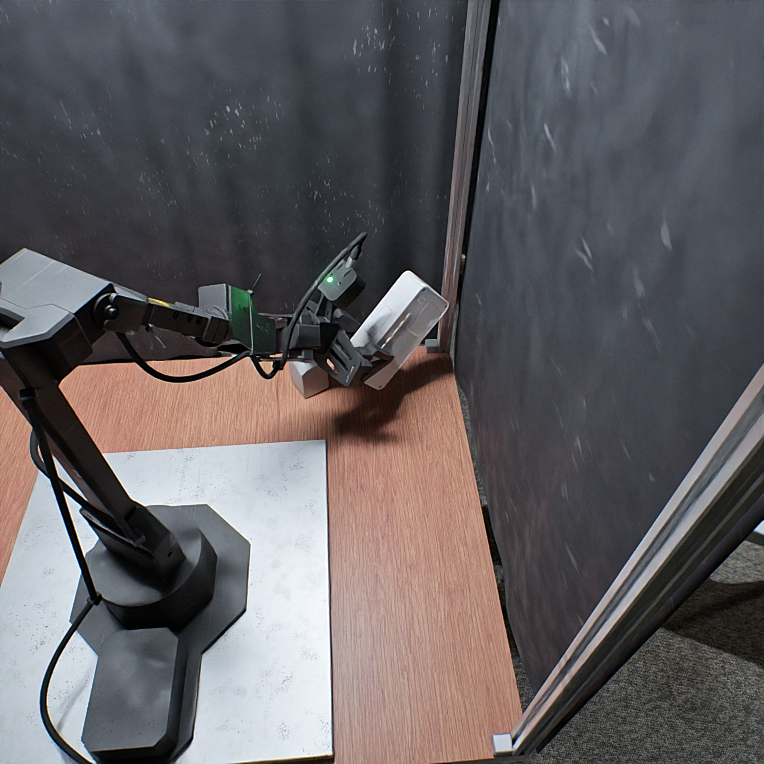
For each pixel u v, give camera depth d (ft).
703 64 0.983
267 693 2.255
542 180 1.742
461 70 2.345
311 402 3.177
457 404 3.165
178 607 2.288
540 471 1.990
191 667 2.286
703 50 0.981
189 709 2.195
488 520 5.713
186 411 3.143
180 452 2.933
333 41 2.252
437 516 2.757
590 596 1.628
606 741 4.556
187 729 2.154
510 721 2.230
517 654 4.952
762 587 5.296
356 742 2.189
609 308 1.391
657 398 1.170
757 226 0.859
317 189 2.696
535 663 2.200
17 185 2.570
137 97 2.336
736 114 0.888
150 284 3.005
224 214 2.729
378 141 2.529
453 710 2.254
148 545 2.043
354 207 2.787
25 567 2.568
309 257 2.949
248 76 2.304
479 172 2.537
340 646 2.400
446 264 2.931
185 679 2.259
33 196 2.617
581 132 1.444
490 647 2.395
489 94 2.311
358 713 2.249
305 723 2.191
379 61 2.293
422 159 2.619
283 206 2.731
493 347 2.479
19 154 2.475
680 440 1.115
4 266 1.535
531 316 1.928
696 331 1.025
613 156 1.298
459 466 2.925
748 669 4.871
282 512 2.727
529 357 1.985
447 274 2.973
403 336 2.907
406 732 2.209
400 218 2.834
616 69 1.252
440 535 2.698
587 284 1.493
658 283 1.137
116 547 2.234
